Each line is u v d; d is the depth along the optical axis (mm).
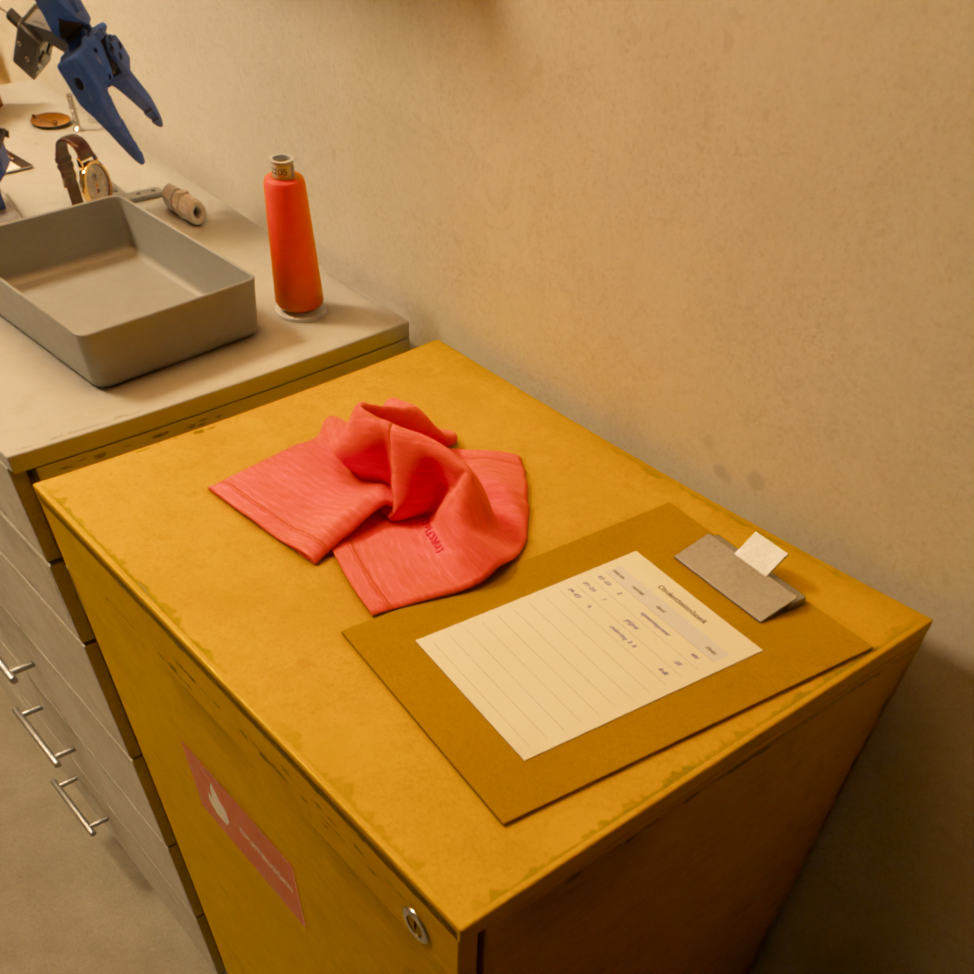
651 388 828
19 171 1246
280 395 975
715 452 806
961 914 845
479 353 983
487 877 560
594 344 856
